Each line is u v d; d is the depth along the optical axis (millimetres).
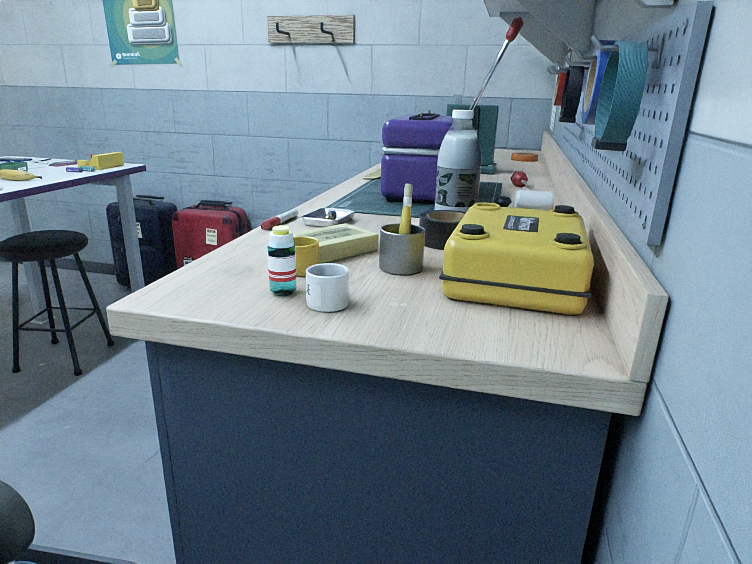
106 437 1827
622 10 881
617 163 703
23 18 2938
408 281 755
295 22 2548
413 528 689
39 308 2661
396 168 1222
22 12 2928
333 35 2522
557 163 1516
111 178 2147
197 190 3013
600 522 648
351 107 2633
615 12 948
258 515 755
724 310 366
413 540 696
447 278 672
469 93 2470
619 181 678
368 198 1299
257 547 777
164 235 2931
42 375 2202
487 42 2380
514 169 1848
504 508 642
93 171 2114
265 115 2762
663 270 510
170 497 795
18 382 2148
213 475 752
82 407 1992
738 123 377
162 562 1355
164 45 2774
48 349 2416
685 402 418
